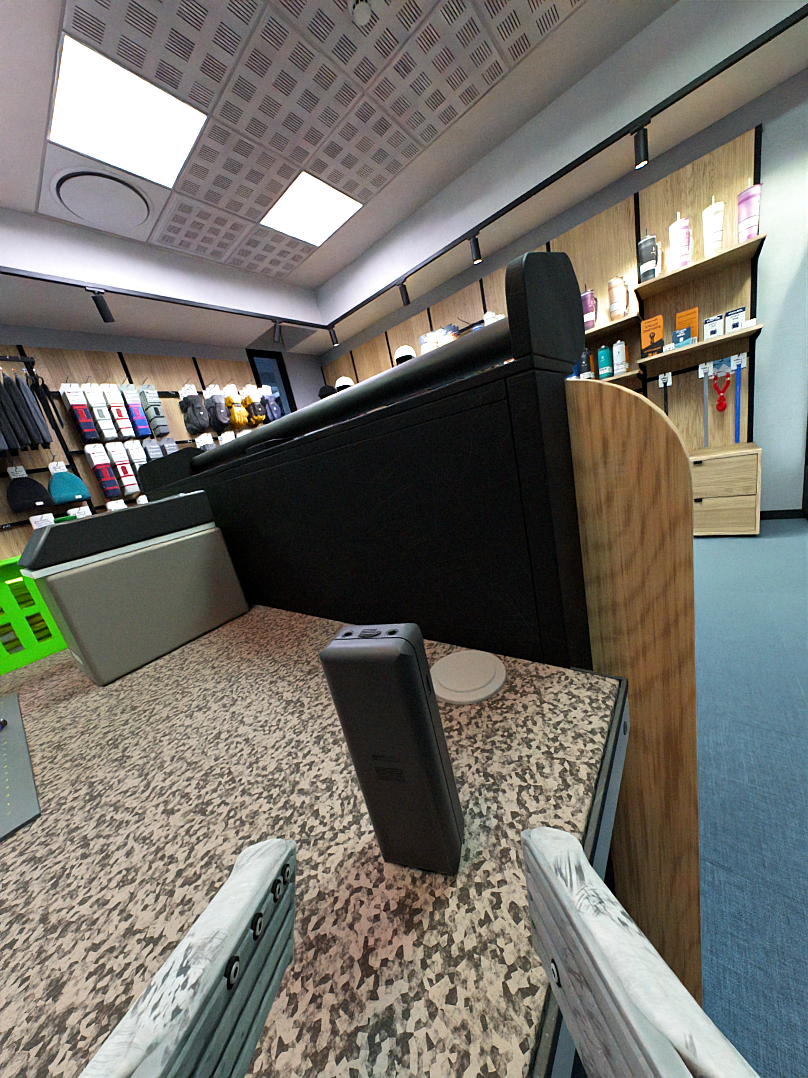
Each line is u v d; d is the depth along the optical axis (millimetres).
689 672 266
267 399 3839
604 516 267
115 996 131
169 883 166
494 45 1830
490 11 1679
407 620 338
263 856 82
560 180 2380
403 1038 107
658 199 2389
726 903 736
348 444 310
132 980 134
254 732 255
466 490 253
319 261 3328
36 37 1426
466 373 336
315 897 147
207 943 60
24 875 186
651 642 276
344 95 1904
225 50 1599
